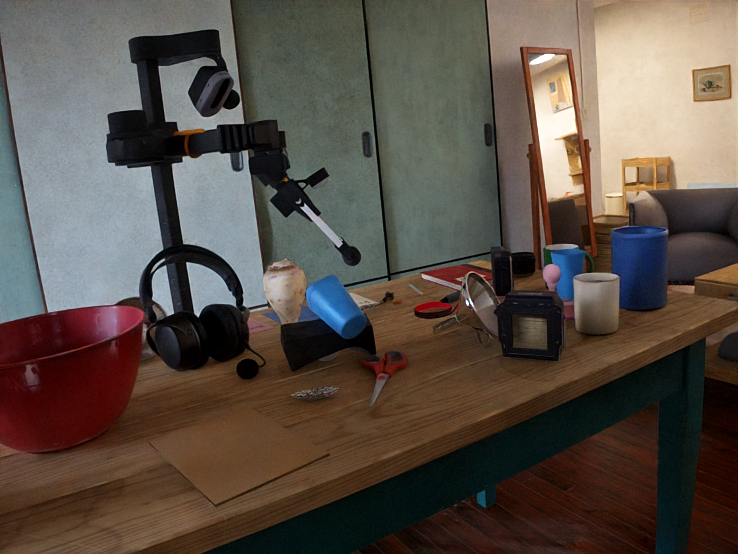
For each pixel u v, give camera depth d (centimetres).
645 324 103.4
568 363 89.5
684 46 602.8
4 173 228.5
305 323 99.8
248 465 67.4
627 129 686.4
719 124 588.5
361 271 324.0
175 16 252.7
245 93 277.5
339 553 73.1
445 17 335.0
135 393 94.1
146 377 101.4
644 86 654.9
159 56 128.9
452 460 81.1
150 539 54.9
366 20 305.4
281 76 285.7
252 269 287.8
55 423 70.0
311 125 297.5
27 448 71.6
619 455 198.3
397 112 326.5
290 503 61.7
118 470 69.0
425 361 96.9
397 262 339.4
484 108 358.5
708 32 576.6
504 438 86.0
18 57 222.5
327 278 97.9
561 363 89.8
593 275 105.2
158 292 265.4
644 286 110.0
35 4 222.7
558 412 91.7
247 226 283.7
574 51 397.2
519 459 88.4
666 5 609.4
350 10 300.0
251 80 278.1
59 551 53.5
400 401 82.2
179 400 89.7
